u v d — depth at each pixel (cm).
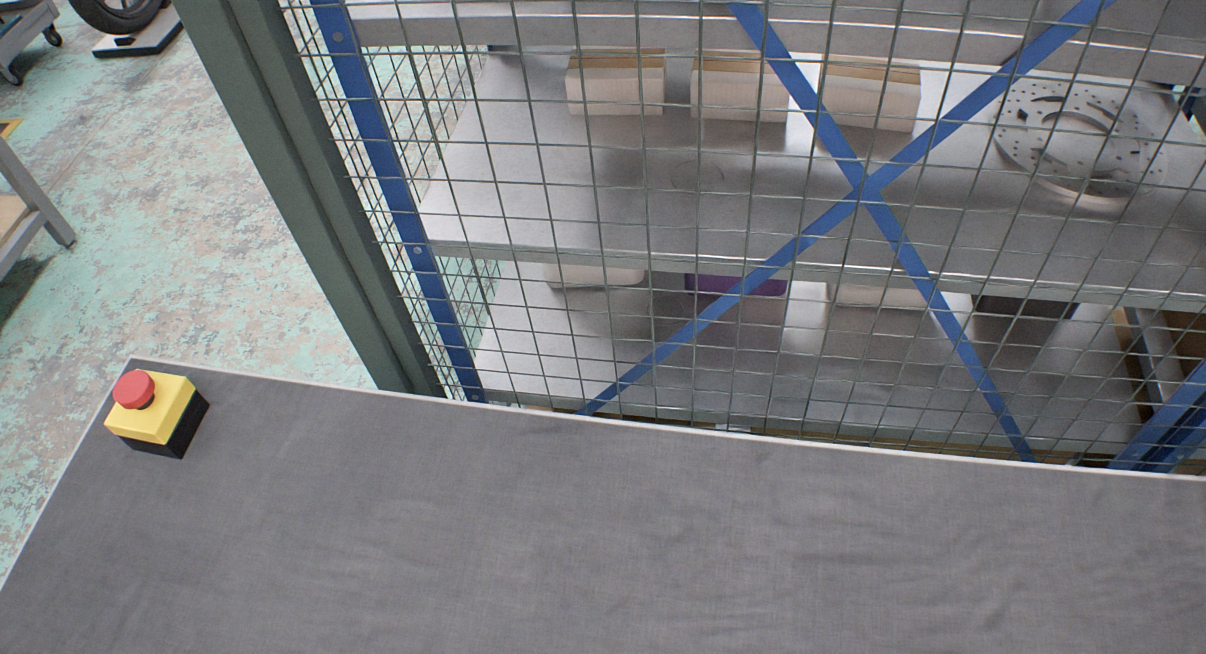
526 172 96.9
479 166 98.5
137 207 233.4
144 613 61.9
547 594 61.1
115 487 70.3
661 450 68.6
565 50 114.2
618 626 59.0
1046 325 115.5
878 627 56.8
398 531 65.6
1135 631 53.7
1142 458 108.4
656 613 59.4
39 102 286.8
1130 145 90.9
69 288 212.7
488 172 97.5
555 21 64.6
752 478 66.0
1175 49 55.5
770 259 82.8
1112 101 96.3
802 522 63.0
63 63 306.0
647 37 64.4
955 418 106.9
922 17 59.9
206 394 76.7
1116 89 99.3
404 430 72.1
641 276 126.7
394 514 66.7
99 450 73.3
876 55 61.8
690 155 96.3
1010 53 58.9
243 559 64.8
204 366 79.1
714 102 98.4
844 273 76.9
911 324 118.1
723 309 91.0
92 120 271.3
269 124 69.6
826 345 117.1
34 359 195.9
